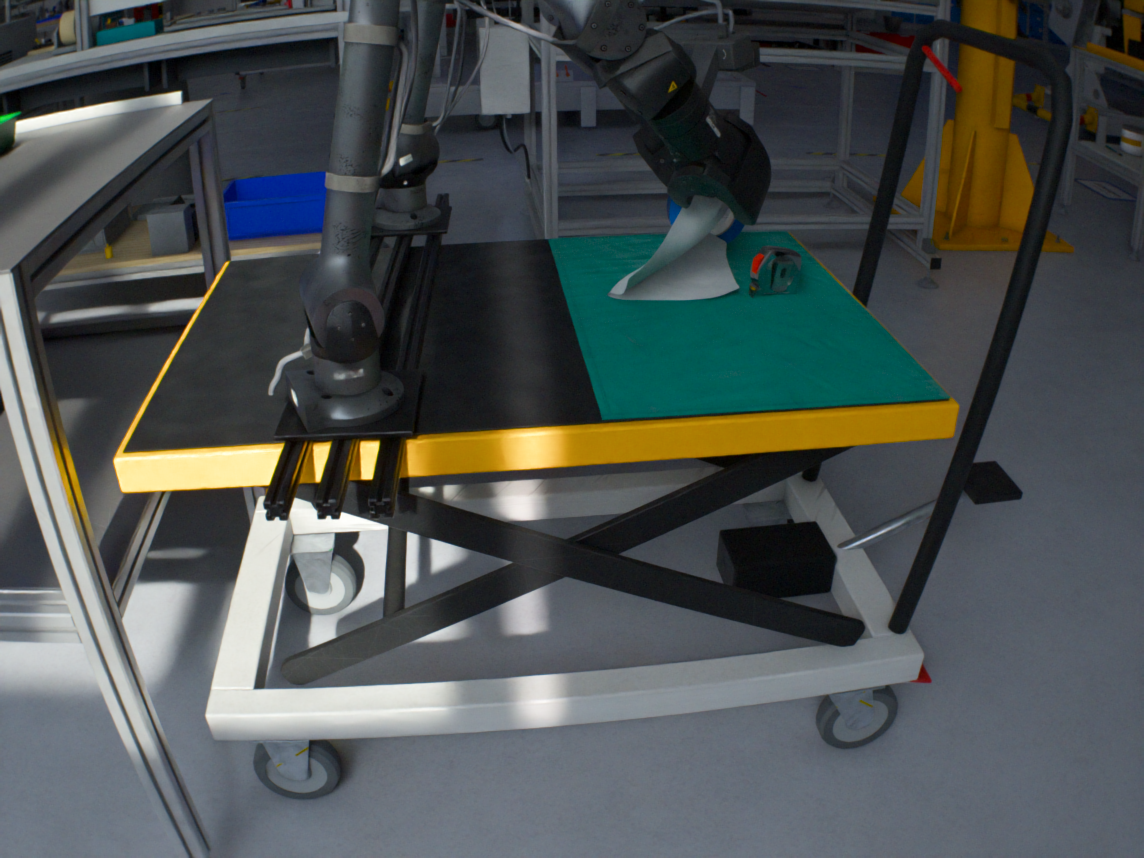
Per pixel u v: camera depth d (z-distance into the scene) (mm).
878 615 1299
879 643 1248
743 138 1004
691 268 1337
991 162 3444
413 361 1038
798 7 3253
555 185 2812
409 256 1406
